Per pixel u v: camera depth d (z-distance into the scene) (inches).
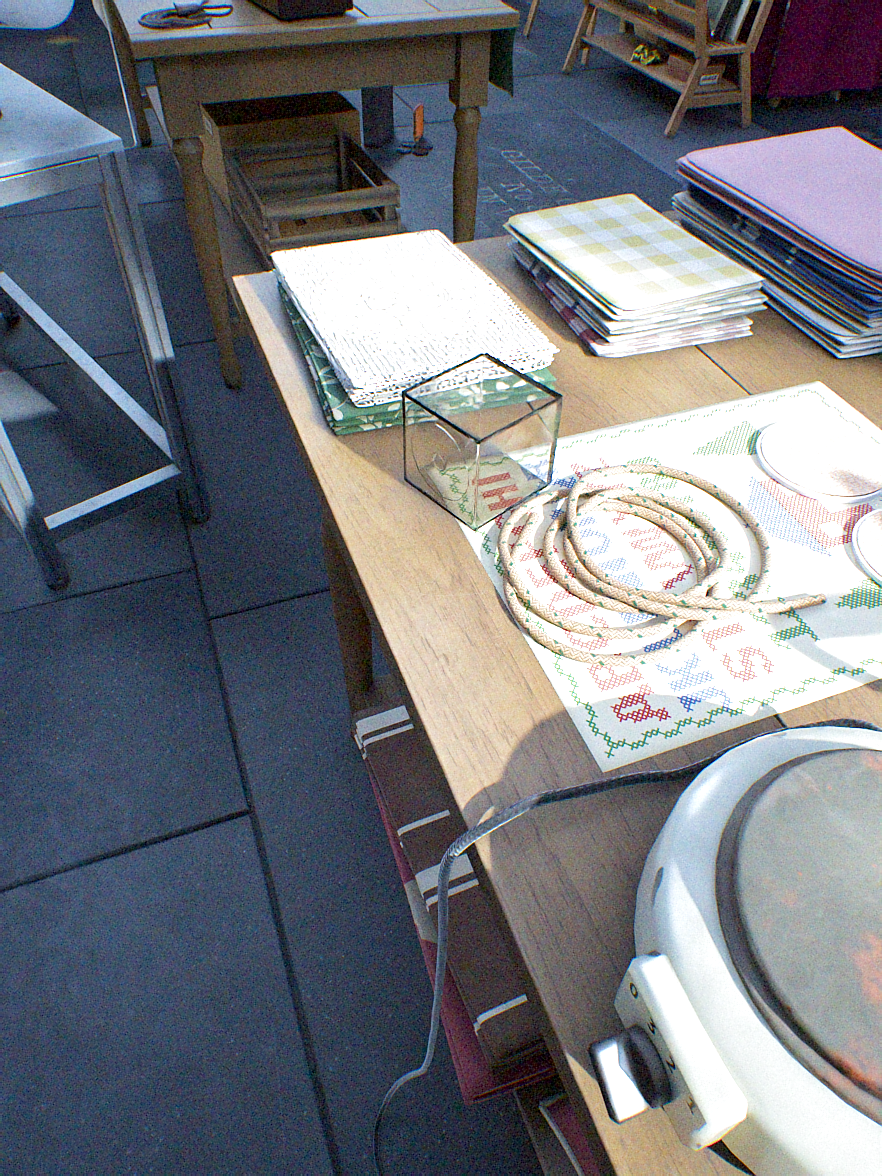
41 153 45.44
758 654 19.78
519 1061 32.58
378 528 22.74
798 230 29.87
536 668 19.41
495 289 29.44
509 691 18.94
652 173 122.33
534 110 142.07
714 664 19.55
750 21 138.41
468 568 21.70
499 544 21.74
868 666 19.56
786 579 21.55
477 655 19.66
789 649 19.90
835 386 27.99
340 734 53.54
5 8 42.83
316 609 61.11
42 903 45.63
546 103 144.83
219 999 42.31
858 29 137.51
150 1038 41.01
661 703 18.74
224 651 58.23
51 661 57.42
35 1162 37.42
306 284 29.91
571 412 26.73
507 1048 31.48
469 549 22.20
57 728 53.60
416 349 26.71
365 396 25.25
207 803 50.00
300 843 48.29
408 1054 40.67
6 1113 38.72
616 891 15.70
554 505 23.49
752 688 19.07
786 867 12.84
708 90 131.15
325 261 31.06
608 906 15.50
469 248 35.09
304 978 43.08
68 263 99.70
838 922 12.26
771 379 28.25
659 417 26.58
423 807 38.76
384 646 20.51
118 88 147.72
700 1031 11.86
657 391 27.65
